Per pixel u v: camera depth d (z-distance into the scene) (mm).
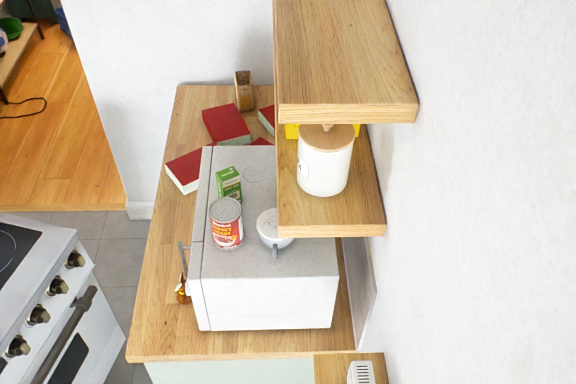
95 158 3074
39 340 1492
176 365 1353
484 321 549
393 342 963
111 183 2939
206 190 1334
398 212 913
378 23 925
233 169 1237
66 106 3401
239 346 1326
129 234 2694
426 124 744
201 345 1326
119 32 1934
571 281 389
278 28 905
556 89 406
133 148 2389
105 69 2055
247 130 1837
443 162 673
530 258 450
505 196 497
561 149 400
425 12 742
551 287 417
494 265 523
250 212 1284
